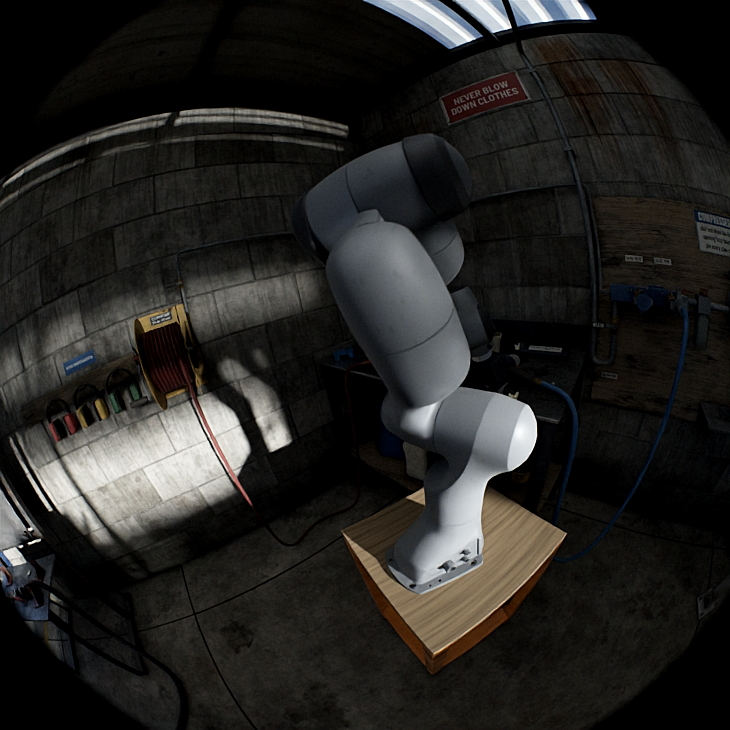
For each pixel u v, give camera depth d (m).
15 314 0.382
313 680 0.495
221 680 0.401
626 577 0.518
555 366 0.820
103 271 0.722
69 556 0.515
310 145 1.226
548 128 0.636
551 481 1.017
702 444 0.476
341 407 1.690
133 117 0.514
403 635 0.622
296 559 1.161
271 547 1.245
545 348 0.968
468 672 0.458
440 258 0.365
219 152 0.923
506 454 0.285
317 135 1.232
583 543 0.831
